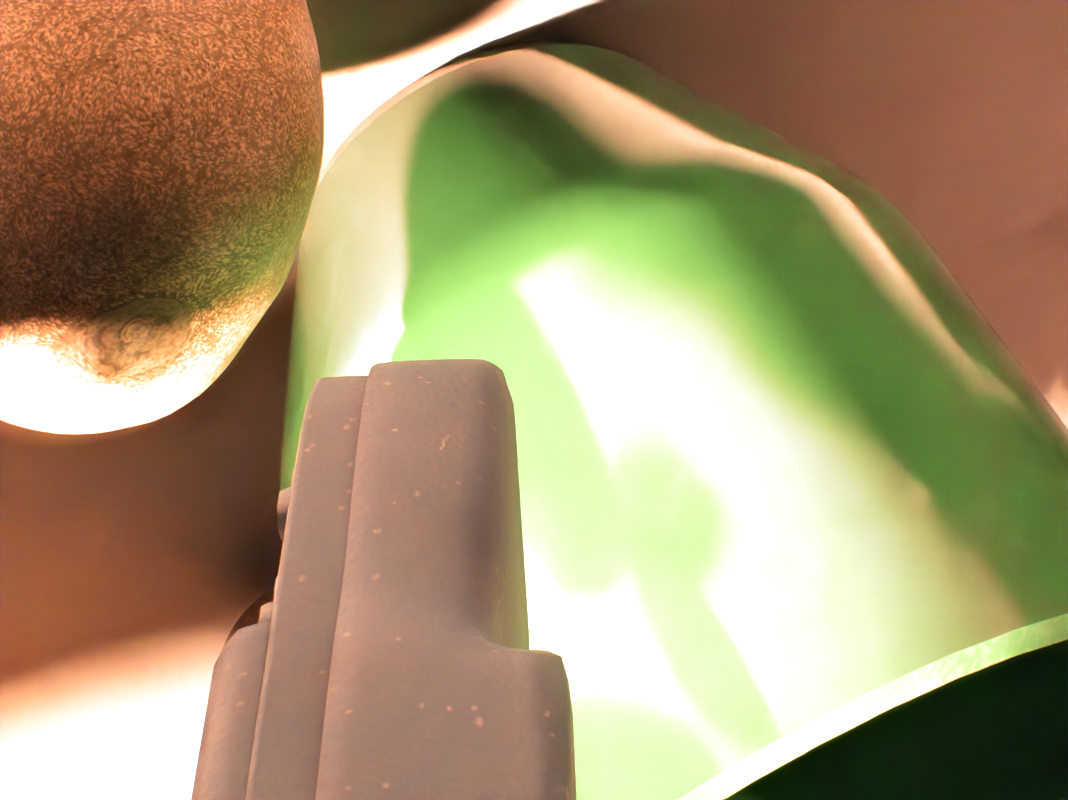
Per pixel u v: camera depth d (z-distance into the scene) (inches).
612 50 8.40
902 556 6.00
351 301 7.37
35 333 5.61
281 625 3.50
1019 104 10.31
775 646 5.87
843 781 8.66
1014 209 11.20
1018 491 6.33
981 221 11.14
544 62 8.00
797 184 7.15
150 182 5.30
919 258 7.26
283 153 5.57
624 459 6.34
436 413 3.94
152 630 10.92
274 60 5.54
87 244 5.36
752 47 8.97
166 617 10.87
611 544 6.22
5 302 5.55
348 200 7.88
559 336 6.65
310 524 3.71
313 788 3.18
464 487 3.78
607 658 6.07
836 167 7.53
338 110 8.16
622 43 8.57
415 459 3.82
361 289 7.35
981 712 8.36
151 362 5.80
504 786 3.14
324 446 3.90
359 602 3.51
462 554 3.66
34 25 5.28
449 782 3.14
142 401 5.96
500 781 3.14
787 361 6.48
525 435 6.53
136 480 9.69
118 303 5.53
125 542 10.09
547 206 6.99
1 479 9.20
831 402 6.38
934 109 10.01
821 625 5.88
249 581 10.93
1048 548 6.17
